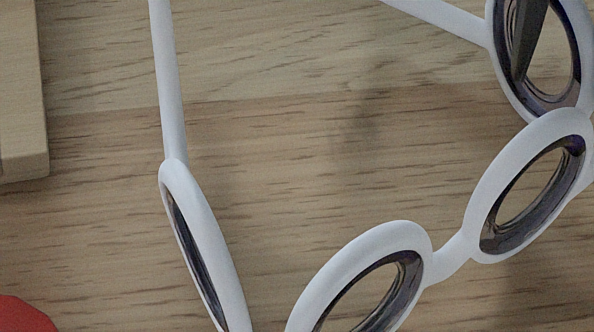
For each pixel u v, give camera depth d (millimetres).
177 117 409
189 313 394
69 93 429
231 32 440
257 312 394
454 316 393
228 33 439
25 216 409
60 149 420
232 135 422
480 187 365
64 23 442
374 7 444
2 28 425
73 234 406
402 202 410
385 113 425
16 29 425
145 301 396
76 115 425
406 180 414
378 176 414
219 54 436
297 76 431
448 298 395
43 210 410
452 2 445
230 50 436
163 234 406
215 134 422
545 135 359
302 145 420
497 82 430
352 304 395
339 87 429
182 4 445
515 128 422
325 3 445
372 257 344
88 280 399
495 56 422
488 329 391
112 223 408
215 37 439
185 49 437
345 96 428
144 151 419
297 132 422
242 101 427
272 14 443
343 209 409
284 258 402
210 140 421
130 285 398
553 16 443
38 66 418
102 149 420
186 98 428
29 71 417
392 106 426
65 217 409
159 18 413
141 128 423
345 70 432
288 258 402
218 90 429
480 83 430
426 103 427
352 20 442
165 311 394
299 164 417
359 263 343
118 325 393
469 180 414
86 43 438
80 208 410
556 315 392
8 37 423
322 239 405
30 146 405
